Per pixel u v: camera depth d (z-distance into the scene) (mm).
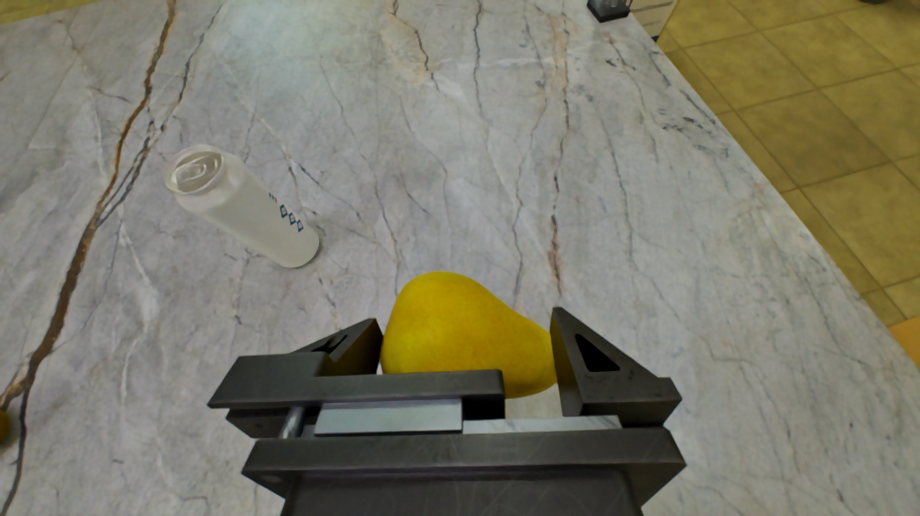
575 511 62
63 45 618
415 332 121
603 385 104
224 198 266
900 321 1027
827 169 1258
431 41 566
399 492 68
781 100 1404
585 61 528
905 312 1037
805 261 380
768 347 345
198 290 404
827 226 1166
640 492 79
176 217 448
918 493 290
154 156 494
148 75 569
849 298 361
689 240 398
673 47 1564
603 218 415
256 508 312
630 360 110
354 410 83
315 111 514
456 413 80
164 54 590
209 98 538
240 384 90
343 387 86
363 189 451
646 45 536
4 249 442
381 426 79
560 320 129
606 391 102
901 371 330
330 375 98
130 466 331
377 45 569
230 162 272
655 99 489
